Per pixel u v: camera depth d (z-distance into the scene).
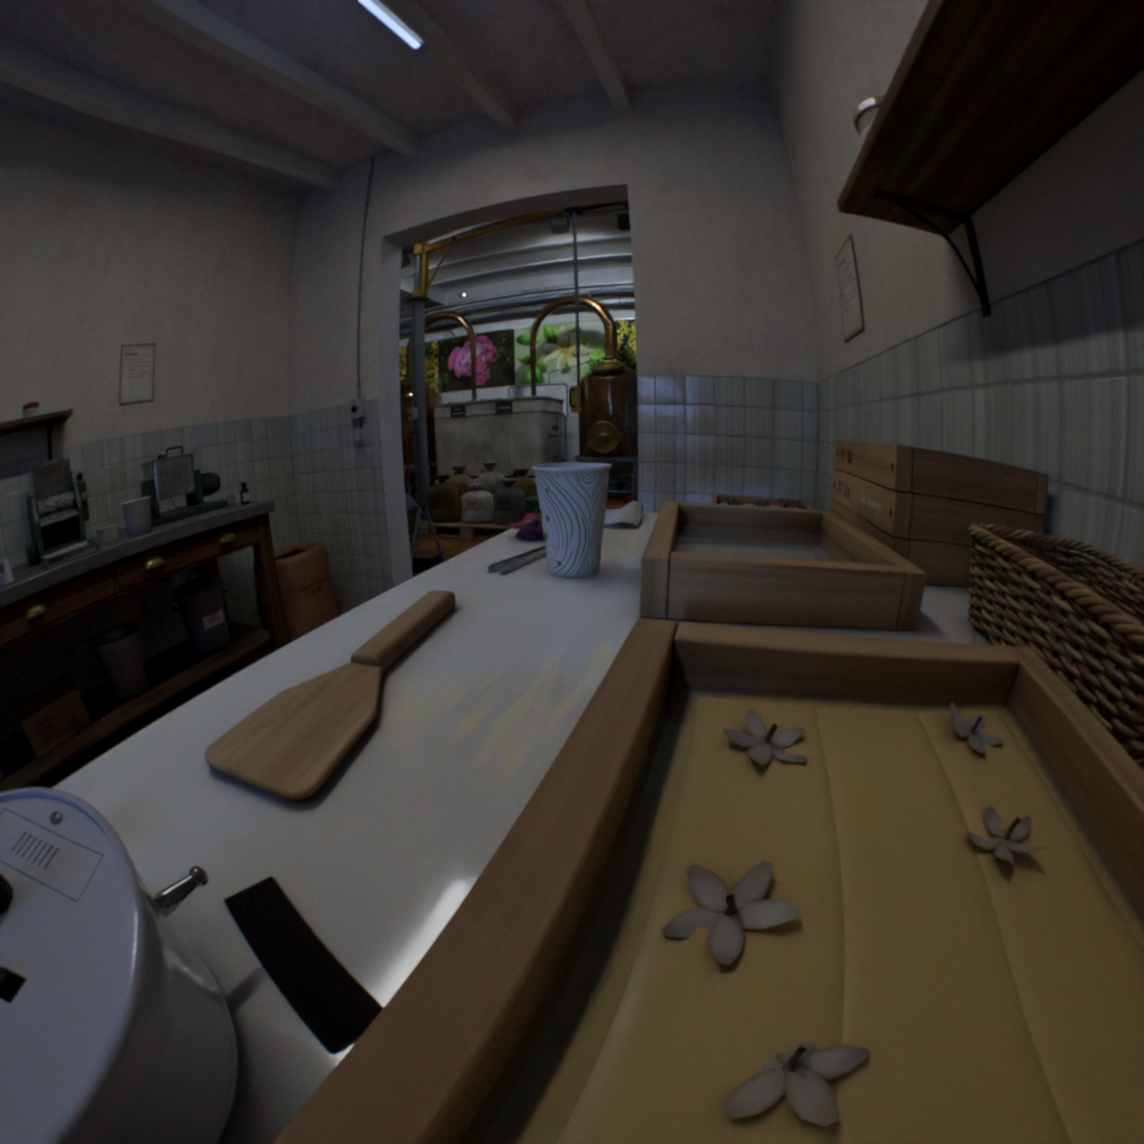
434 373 8.739
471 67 1.167
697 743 0.173
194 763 0.180
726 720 0.185
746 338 1.766
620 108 1.515
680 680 0.225
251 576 2.481
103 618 1.476
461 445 7.284
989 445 0.485
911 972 0.059
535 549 0.567
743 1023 0.062
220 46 0.522
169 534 1.346
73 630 1.289
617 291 7.279
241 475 2.331
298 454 2.678
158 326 1.527
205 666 1.672
